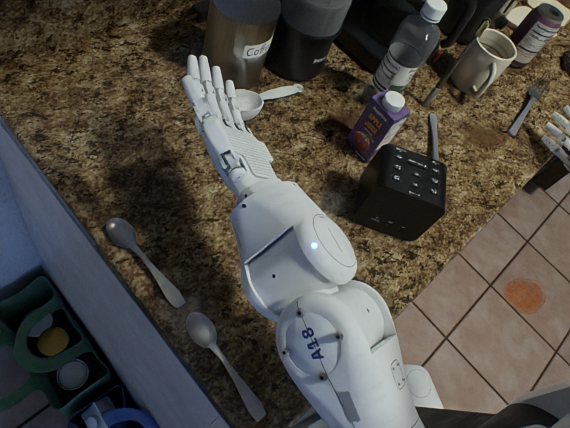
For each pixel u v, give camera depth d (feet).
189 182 2.157
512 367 5.533
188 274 1.936
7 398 3.455
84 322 3.738
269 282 1.473
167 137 2.251
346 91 2.741
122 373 3.535
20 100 2.144
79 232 2.072
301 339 1.368
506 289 6.082
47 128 2.108
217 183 2.194
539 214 6.933
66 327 4.500
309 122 2.541
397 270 2.210
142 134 2.223
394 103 2.206
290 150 2.408
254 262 1.538
